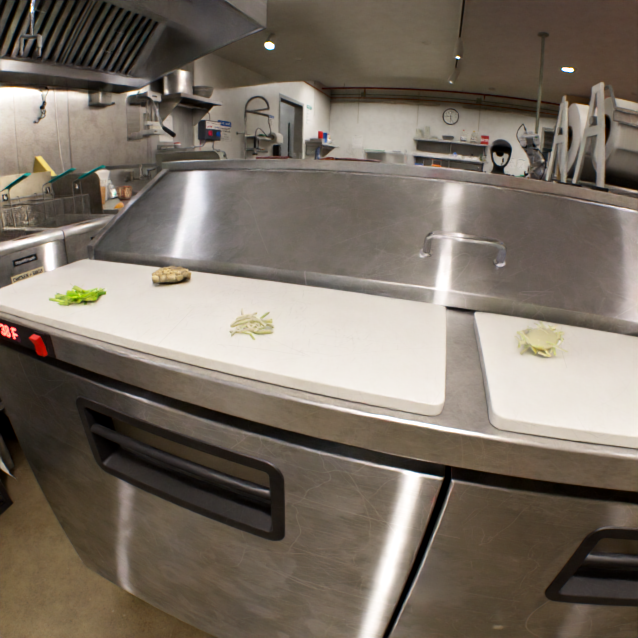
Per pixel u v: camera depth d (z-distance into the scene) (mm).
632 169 618
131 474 500
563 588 332
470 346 421
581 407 284
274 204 718
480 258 554
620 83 2698
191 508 468
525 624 366
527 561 325
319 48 3230
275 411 335
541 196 646
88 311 451
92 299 478
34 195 1667
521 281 514
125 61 2292
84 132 2226
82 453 528
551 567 318
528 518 305
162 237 701
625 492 278
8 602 768
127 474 499
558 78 3098
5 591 796
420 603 403
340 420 315
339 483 360
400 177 731
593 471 254
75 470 565
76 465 555
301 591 472
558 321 480
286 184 764
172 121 3070
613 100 559
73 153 2187
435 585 380
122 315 442
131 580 706
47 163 2013
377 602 428
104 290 527
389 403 308
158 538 551
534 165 1499
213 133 3559
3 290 523
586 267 515
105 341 401
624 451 245
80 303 476
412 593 399
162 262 667
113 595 876
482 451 282
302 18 2455
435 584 380
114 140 2504
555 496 288
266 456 379
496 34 2345
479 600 370
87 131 2248
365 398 314
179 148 3097
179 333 402
